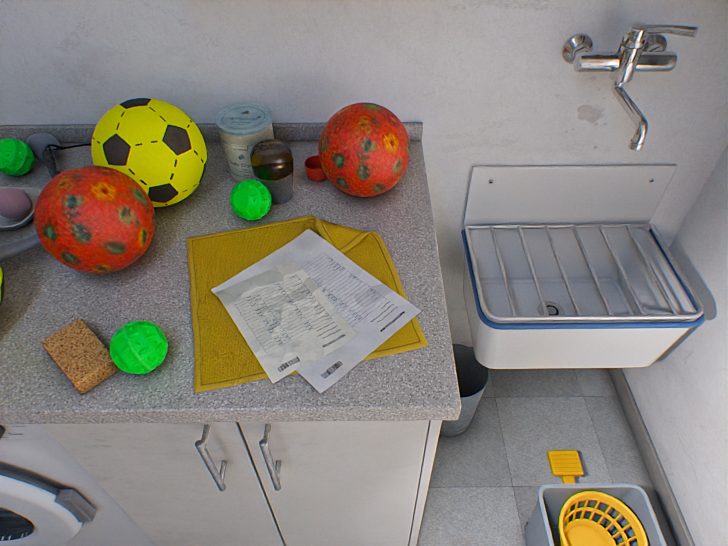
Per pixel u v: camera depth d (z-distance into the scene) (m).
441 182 1.290
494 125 1.176
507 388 1.759
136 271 0.893
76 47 1.040
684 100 1.137
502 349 1.225
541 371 1.806
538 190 1.295
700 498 1.330
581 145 1.217
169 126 0.896
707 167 1.265
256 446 0.848
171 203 0.974
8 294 0.856
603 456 1.591
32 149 1.090
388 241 0.945
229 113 1.023
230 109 1.034
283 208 1.012
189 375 0.746
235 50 1.048
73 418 0.720
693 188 1.311
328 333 0.796
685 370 1.388
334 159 0.931
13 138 1.168
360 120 0.912
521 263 1.461
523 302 1.445
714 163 1.257
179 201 0.992
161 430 0.805
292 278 0.877
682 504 1.407
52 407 0.711
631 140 0.964
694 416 1.352
